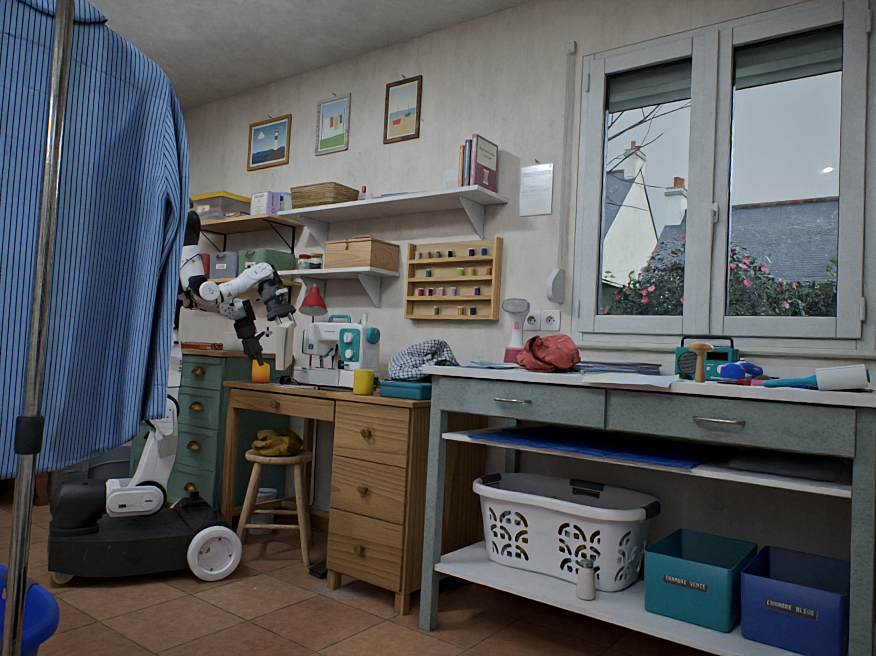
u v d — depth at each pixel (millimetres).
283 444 2792
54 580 2377
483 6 2848
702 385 1670
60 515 2441
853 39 2048
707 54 2299
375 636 2101
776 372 2106
